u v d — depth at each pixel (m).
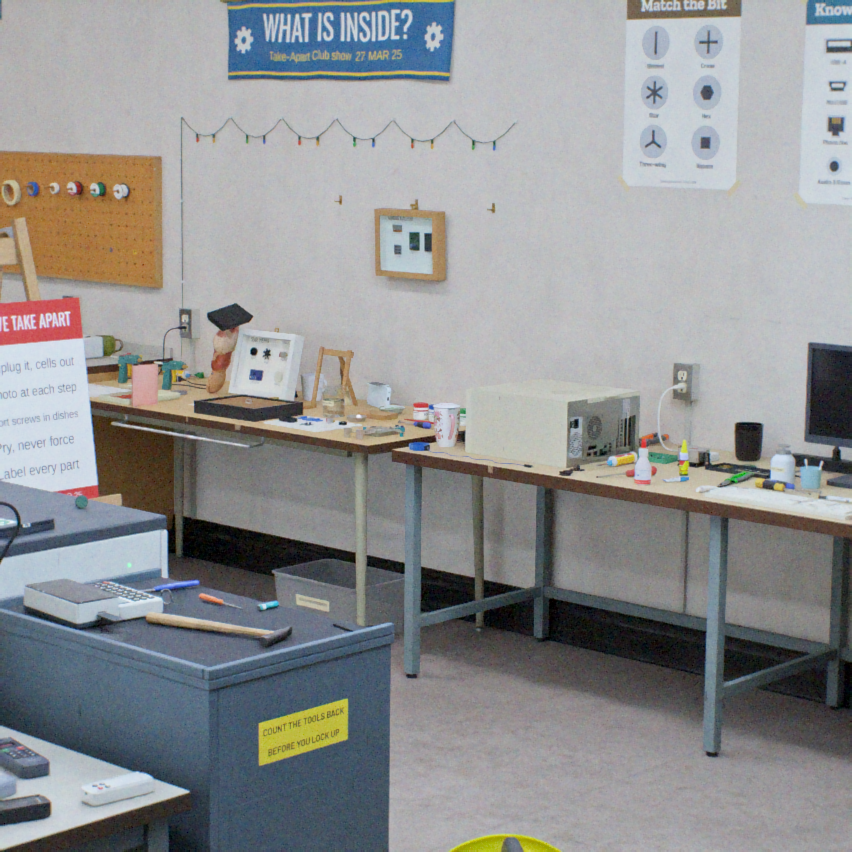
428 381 7.398
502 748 5.903
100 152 8.513
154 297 8.375
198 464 8.296
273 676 3.317
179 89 8.142
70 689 3.459
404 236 7.374
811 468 5.951
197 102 8.079
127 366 7.970
